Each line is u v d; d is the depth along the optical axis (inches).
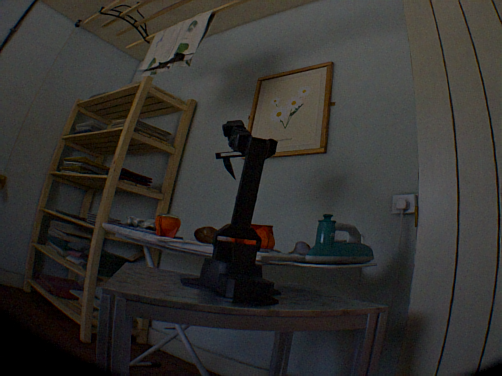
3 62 81.39
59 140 89.58
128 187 65.71
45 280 58.95
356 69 69.13
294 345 38.89
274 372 24.82
